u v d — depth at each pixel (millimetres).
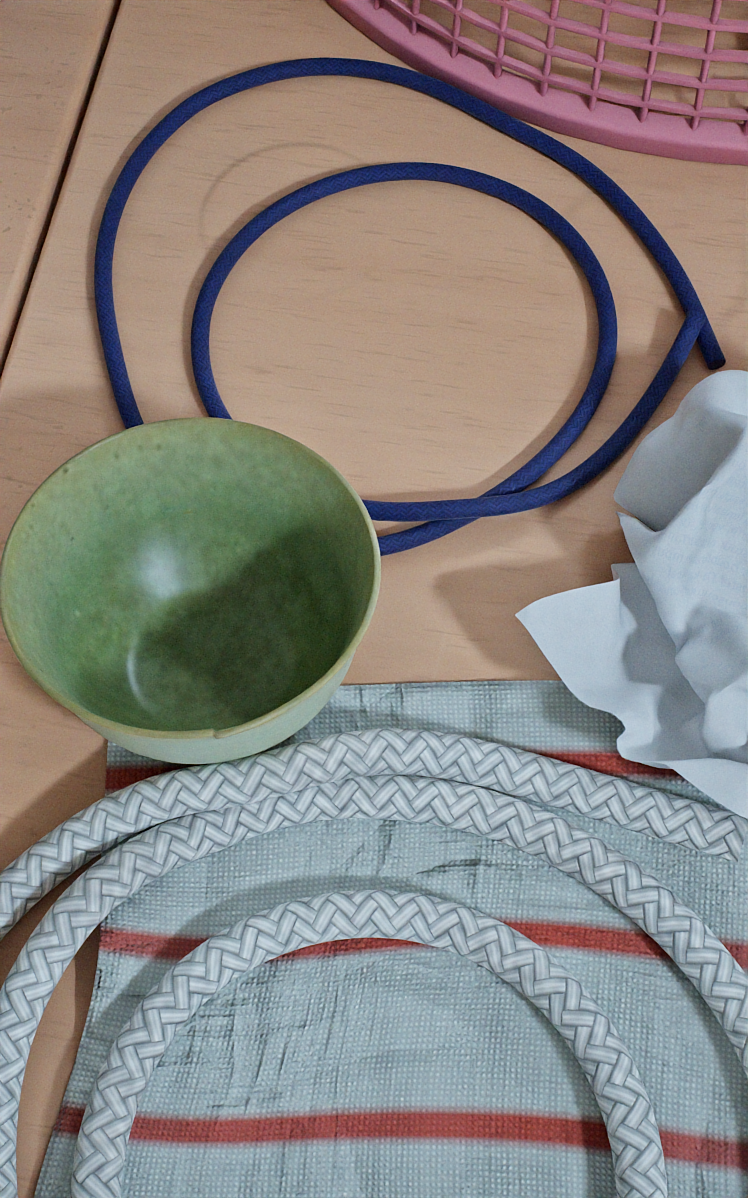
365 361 502
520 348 503
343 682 461
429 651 464
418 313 509
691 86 510
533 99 530
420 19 534
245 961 420
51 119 543
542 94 529
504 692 457
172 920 431
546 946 429
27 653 414
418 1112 413
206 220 525
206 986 416
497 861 438
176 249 521
